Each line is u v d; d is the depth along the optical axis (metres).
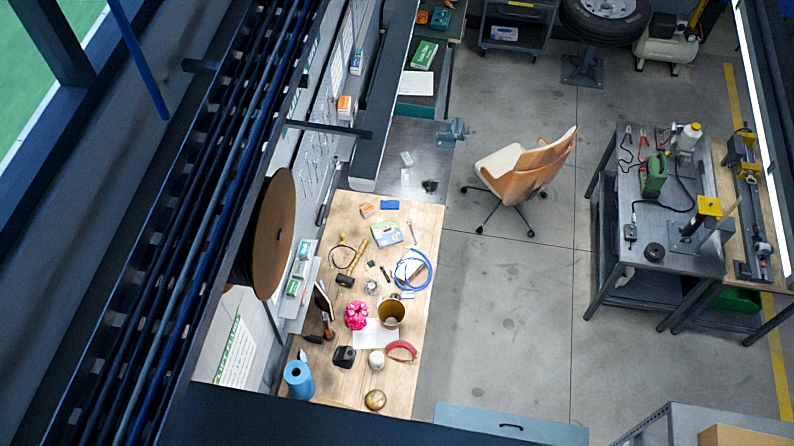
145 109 1.525
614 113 5.215
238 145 1.496
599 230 4.157
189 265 1.313
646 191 3.654
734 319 3.964
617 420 3.814
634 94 5.341
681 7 5.211
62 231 1.269
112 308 1.245
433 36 4.286
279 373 2.938
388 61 2.384
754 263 3.454
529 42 5.406
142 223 1.488
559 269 4.387
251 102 1.568
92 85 1.335
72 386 1.144
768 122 1.473
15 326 1.169
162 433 1.102
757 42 1.623
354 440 1.385
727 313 3.987
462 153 4.949
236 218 1.386
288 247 1.943
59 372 1.285
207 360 2.003
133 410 1.149
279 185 1.735
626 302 3.883
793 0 5.380
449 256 4.430
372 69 4.411
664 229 3.568
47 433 1.088
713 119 5.198
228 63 1.643
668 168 3.803
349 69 3.455
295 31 1.715
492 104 5.246
